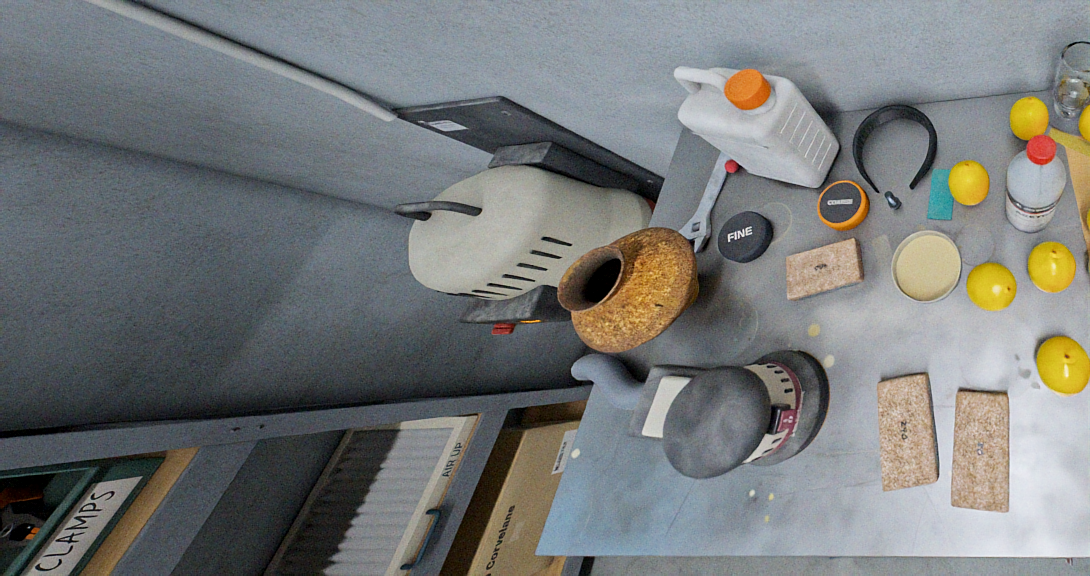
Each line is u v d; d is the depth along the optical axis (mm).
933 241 531
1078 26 530
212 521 755
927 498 422
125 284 697
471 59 538
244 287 807
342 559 792
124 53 503
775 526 427
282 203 859
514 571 973
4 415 605
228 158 747
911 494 425
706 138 517
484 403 910
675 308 470
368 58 529
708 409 352
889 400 447
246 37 488
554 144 722
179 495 570
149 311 715
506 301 663
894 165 622
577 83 593
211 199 781
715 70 508
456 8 462
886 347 498
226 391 779
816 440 460
